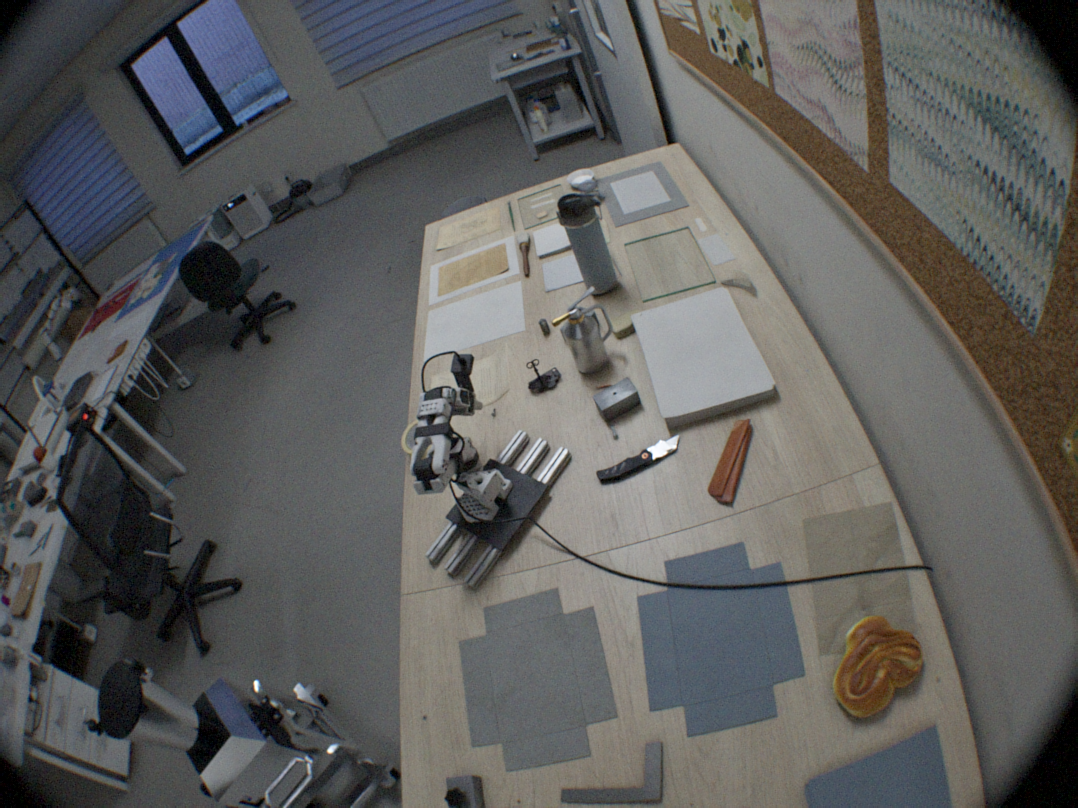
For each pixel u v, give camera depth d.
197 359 3.992
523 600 0.947
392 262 3.712
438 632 0.960
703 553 0.887
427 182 4.391
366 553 2.271
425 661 0.929
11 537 2.157
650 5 1.323
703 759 0.673
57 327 4.814
